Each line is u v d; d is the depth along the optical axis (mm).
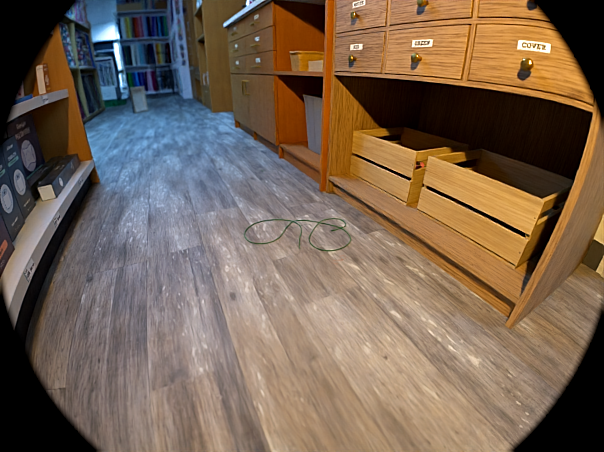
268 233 973
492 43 506
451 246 758
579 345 528
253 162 1693
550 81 427
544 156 869
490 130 1033
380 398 477
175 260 830
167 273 775
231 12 3137
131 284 729
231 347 571
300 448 403
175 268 796
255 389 492
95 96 3978
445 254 749
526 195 601
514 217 639
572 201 440
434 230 834
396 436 416
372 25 800
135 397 459
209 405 460
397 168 981
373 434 421
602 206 646
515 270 660
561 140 803
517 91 491
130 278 750
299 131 1754
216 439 410
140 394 466
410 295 712
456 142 1045
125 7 6172
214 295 705
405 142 1288
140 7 6343
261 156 1809
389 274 786
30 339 529
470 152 924
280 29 1430
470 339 584
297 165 1587
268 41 1497
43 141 1187
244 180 1424
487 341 576
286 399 476
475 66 555
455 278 764
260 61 1675
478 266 678
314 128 1471
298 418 447
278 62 1507
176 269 792
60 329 573
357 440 414
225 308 667
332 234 971
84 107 3332
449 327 616
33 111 1105
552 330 584
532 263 683
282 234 968
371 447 403
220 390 487
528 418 409
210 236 951
